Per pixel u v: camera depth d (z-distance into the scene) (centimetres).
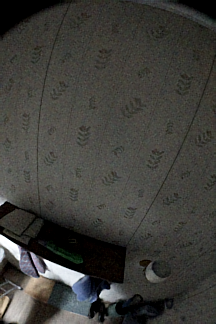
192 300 83.7
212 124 34.2
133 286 98.2
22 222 54.7
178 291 102.1
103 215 56.8
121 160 44.0
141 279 87.8
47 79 33.3
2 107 38.5
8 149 47.3
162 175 44.6
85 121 39.2
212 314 55.8
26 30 23.5
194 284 91.4
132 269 79.5
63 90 35.0
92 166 46.3
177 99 32.8
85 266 50.6
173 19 20.5
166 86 31.5
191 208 49.7
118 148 42.2
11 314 82.1
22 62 30.0
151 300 124.4
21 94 35.9
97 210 55.8
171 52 26.4
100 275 48.8
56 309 116.2
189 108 33.4
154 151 41.1
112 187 49.3
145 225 56.8
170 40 24.5
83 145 43.0
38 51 28.4
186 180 44.3
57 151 45.2
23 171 51.6
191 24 20.2
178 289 98.5
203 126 35.0
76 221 61.3
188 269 75.3
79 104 36.8
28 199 59.7
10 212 58.6
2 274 122.4
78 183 50.5
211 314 56.5
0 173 54.7
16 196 60.4
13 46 26.4
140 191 48.7
